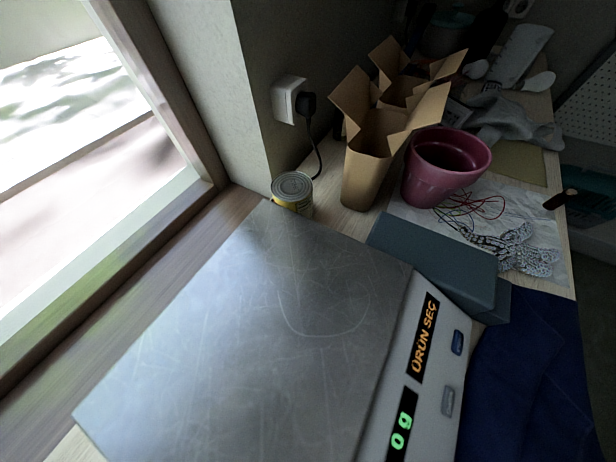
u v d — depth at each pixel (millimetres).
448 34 813
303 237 283
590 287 1136
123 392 195
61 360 374
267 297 240
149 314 415
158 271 465
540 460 225
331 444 173
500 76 713
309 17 380
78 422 184
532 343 298
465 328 281
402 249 304
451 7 958
